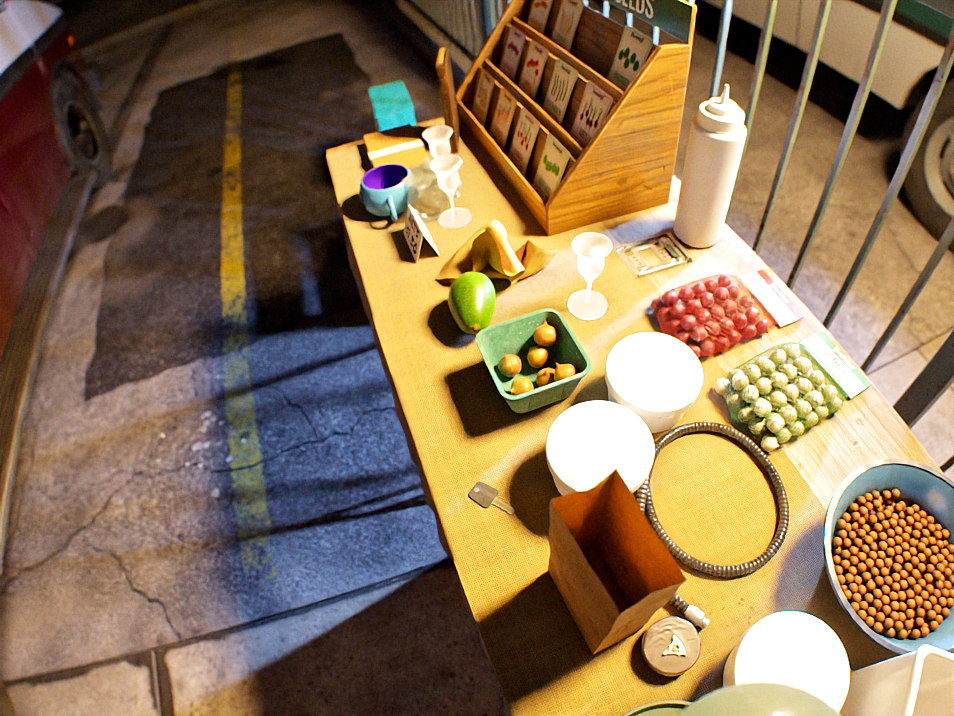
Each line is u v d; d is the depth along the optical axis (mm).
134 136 3244
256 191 2503
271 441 1610
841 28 1909
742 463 619
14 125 1802
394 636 1232
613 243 876
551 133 909
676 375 624
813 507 571
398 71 3229
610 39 813
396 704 1131
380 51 3515
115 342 1965
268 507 1474
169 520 1467
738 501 590
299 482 1516
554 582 559
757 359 683
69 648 1226
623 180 857
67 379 1871
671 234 868
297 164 2613
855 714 383
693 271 822
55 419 1751
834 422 635
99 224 2564
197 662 1207
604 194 868
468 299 742
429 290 848
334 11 4399
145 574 1364
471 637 1217
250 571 1358
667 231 885
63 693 1144
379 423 1615
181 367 1838
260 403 1703
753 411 638
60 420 1745
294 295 1999
